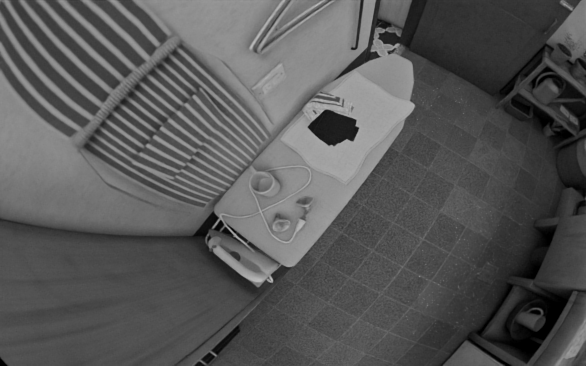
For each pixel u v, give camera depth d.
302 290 1.376
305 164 0.849
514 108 1.812
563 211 1.407
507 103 1.909
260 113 0.743
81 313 0.146
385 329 1.232
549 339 0.537
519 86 1.575
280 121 0.901
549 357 0.424
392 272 1.422
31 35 0.106
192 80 0.396
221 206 0.784
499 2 1.220
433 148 1.798
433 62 2.151
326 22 0.711
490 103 1.977
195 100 0.412
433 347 1.127
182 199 0.579
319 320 1.277
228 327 0.391
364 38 1.074
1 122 0.115
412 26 1.971
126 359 0.131
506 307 1.105
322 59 0.864
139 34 0.242
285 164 0.849
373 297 1.348
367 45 1.172
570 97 1.466
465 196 1.631
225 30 0.418
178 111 0.389
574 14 0.938
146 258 0.439
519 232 1.477
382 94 0.967
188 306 0.378
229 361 1.075
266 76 0.637
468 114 1.924
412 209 1.606
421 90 2.023
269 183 0.814
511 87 1.904
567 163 1.538
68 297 0.150
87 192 0.309
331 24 0.744
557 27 1.040
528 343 0.901
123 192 0.362
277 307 1.316
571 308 0.584
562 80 1.422
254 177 0.758
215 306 0.449
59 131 0.198
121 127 0.299
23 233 0.155
